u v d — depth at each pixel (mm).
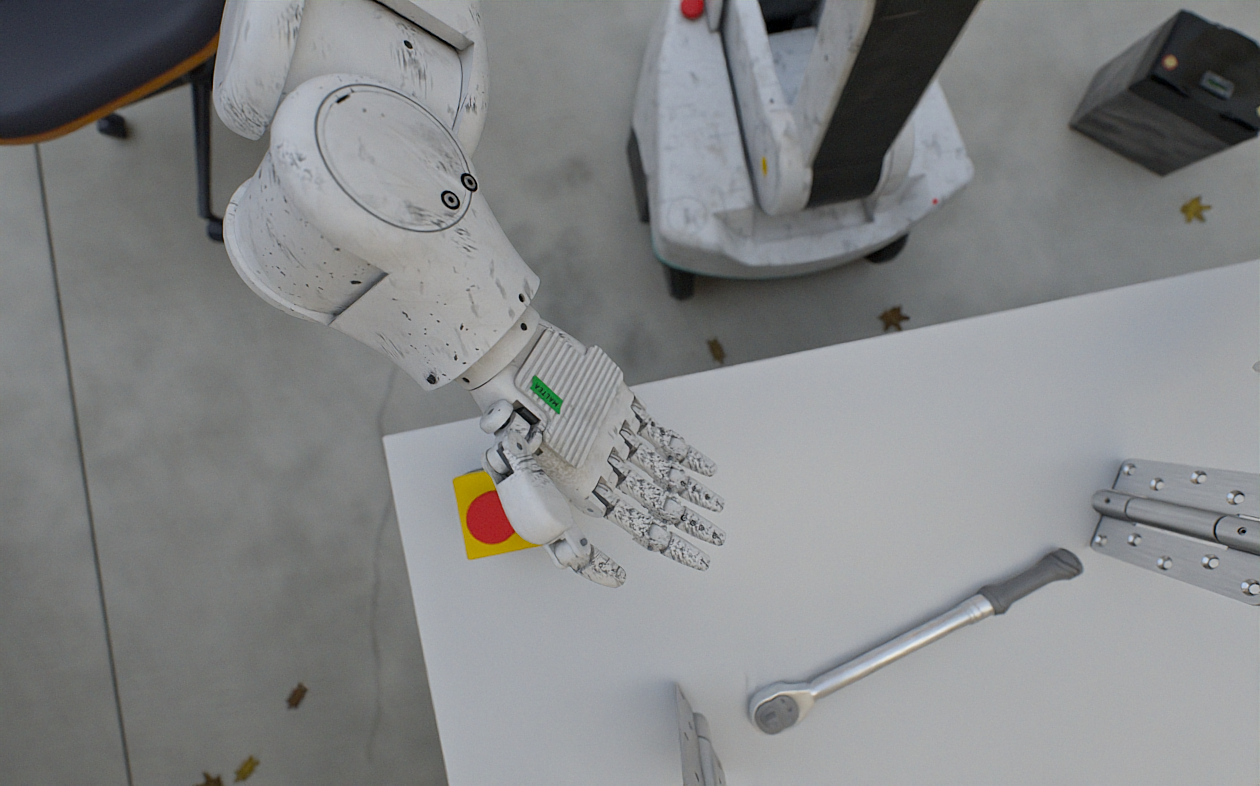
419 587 485
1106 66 1267
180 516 1271
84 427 1280
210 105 1175
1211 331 490
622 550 486
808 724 480
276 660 1259
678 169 912
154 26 834
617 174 1296
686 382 491
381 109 204
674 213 909
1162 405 488
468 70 252
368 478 1273
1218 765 477
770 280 1285
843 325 1281
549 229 1292
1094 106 1221
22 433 1280
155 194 1299
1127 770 477
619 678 482
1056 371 490
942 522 485
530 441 259
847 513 486
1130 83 1129
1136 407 488
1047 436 488
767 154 820
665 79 918
